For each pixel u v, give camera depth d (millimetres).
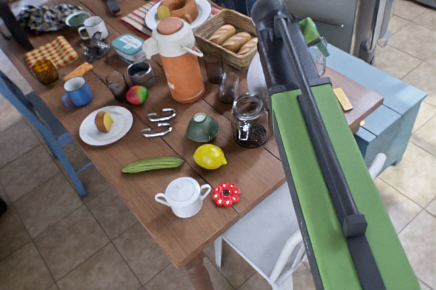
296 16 2299
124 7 1925
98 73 1623
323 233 460
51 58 1715
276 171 1201
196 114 1286
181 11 1713
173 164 1239
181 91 1400
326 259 440
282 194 1555
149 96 1495
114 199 2164
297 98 600
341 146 535
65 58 1694
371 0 2281
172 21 1268
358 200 481
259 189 1168
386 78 1829
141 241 1980
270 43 711
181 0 1784
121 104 1486
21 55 1775
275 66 669
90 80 1601
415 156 2089
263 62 731
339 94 1362
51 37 1837
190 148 1305
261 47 722
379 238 448
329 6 2168
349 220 433
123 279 1868
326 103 589
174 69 1326
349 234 445
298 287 1739
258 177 1196
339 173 474
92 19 1767
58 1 2043
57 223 2114
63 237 2055
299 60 616
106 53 1704
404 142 1930
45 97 1568
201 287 1370
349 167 512
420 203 1918
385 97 1756
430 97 2334
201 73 1542
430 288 1672
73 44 1779
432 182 1981
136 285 1841
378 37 2289
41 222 2132
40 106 2036
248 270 1815
